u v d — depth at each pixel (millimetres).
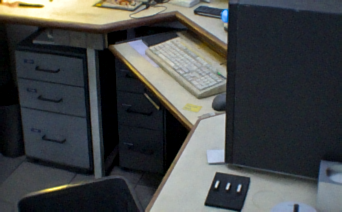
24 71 2876
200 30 2404
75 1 2754
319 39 1305
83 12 2610
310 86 1350
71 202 1948
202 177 1470
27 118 2972
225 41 2274
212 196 1385
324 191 1311
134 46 2513
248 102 1417
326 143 1384
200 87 2090
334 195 1307
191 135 1651
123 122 2898
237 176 1455
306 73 1342
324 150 1392
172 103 2047
